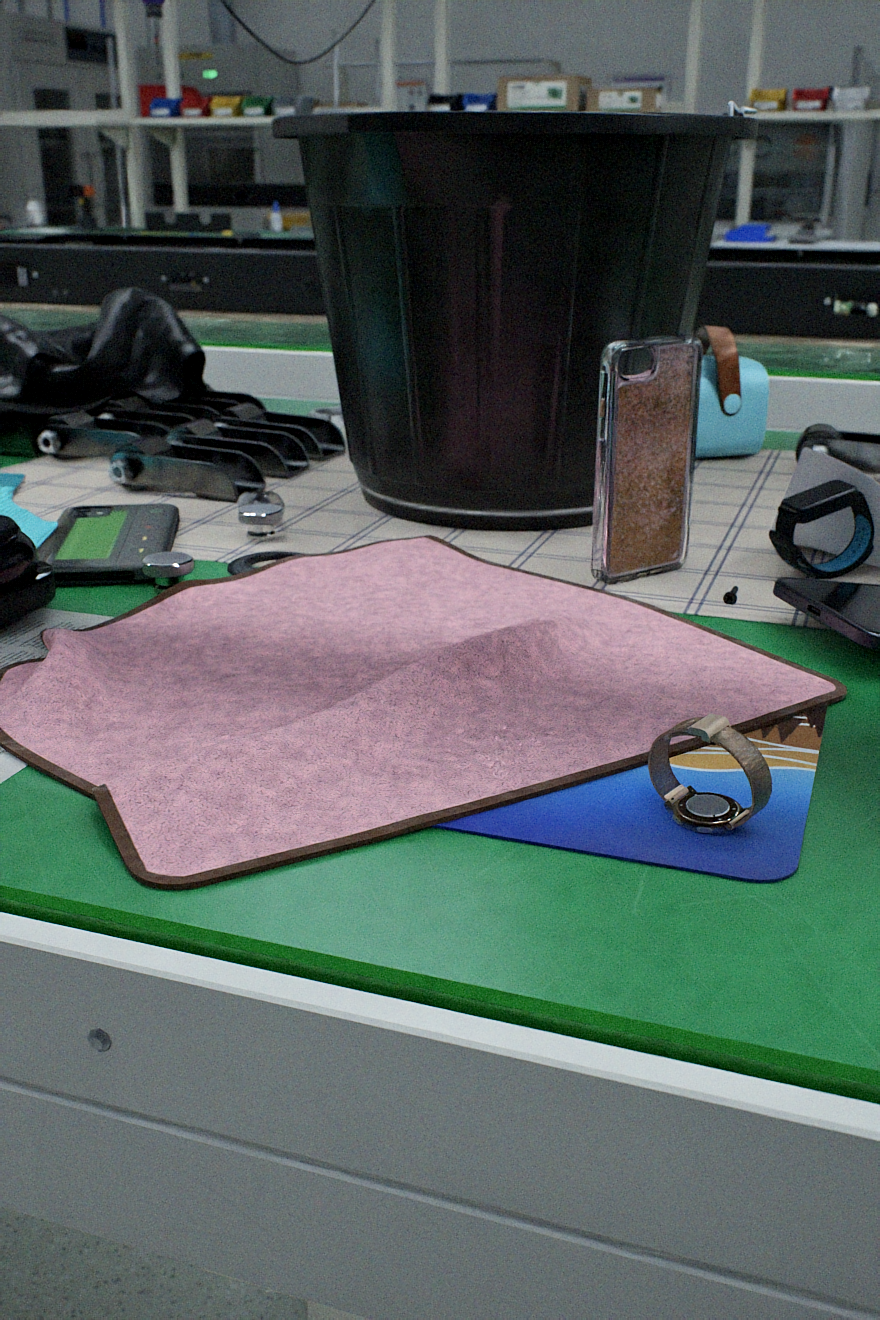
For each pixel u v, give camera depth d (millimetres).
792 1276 371
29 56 7472
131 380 1214
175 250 2186
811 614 668
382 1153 409
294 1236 435
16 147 7531
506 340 818
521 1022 394
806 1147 354
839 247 3917
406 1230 417
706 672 634
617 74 9303
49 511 939
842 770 541
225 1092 423
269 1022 405
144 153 9951
